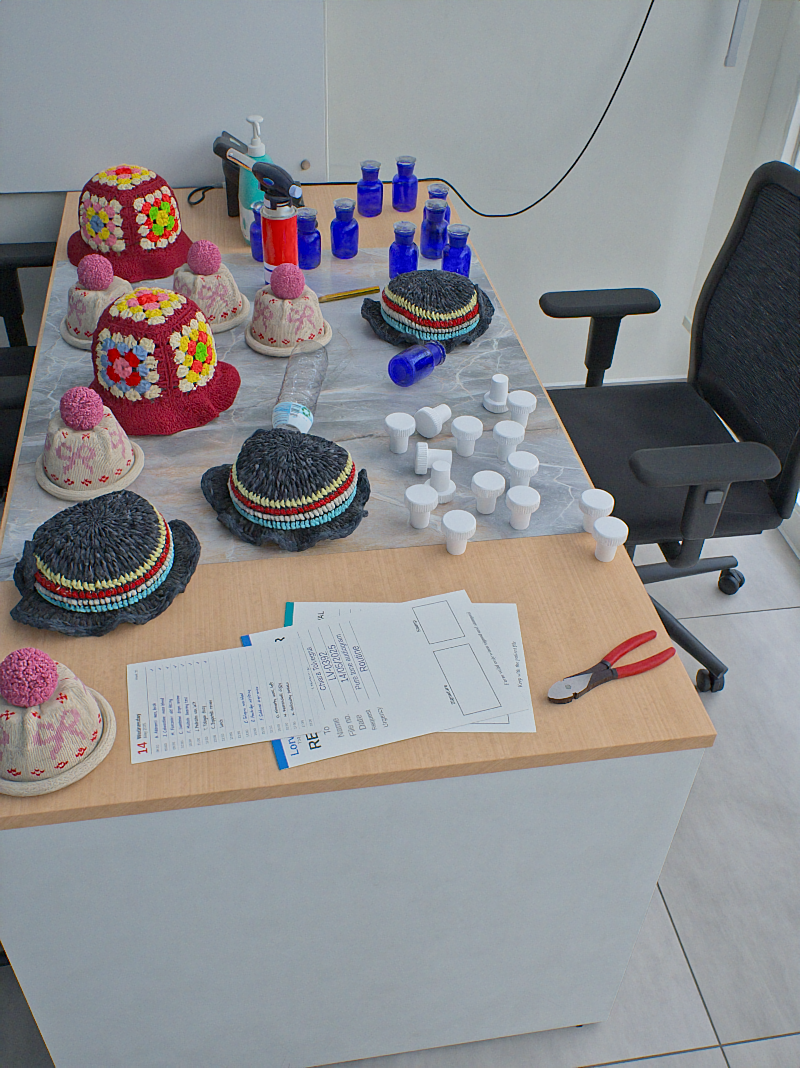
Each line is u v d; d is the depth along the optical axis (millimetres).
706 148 2596
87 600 1252
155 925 1255
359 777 1122
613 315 2161
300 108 2273
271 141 2309
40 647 1247
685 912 1819
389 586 1349
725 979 1728
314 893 1267
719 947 1771
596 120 2503
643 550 2563
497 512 1472
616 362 2975
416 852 1244
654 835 1308
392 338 1819
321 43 2193
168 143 2276
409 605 1321
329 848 1208
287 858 1208
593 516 1411
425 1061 1611
